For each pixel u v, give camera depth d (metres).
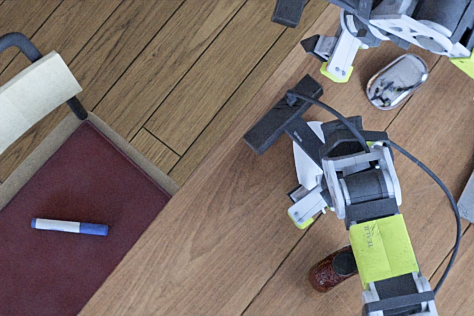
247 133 1.401
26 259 1.830
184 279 1.548
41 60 1.599
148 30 2.403
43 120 2.362
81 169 1.862
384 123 1.594
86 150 1.870
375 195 1.297
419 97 1.602
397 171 1.580
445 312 1.537
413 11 1.195
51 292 1.819
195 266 1.552
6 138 1.717
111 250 1.835
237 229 1.563
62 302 1.815
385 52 1.616
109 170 1.862
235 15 2.409
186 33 2.401
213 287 1.546
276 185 1.576
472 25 1.176
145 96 2.372
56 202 1.849
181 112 2.364
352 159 1.336
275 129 1.396
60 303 1.815
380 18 1.173
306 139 1.408
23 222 1.844
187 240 1.560
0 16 2.412
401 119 1.595
